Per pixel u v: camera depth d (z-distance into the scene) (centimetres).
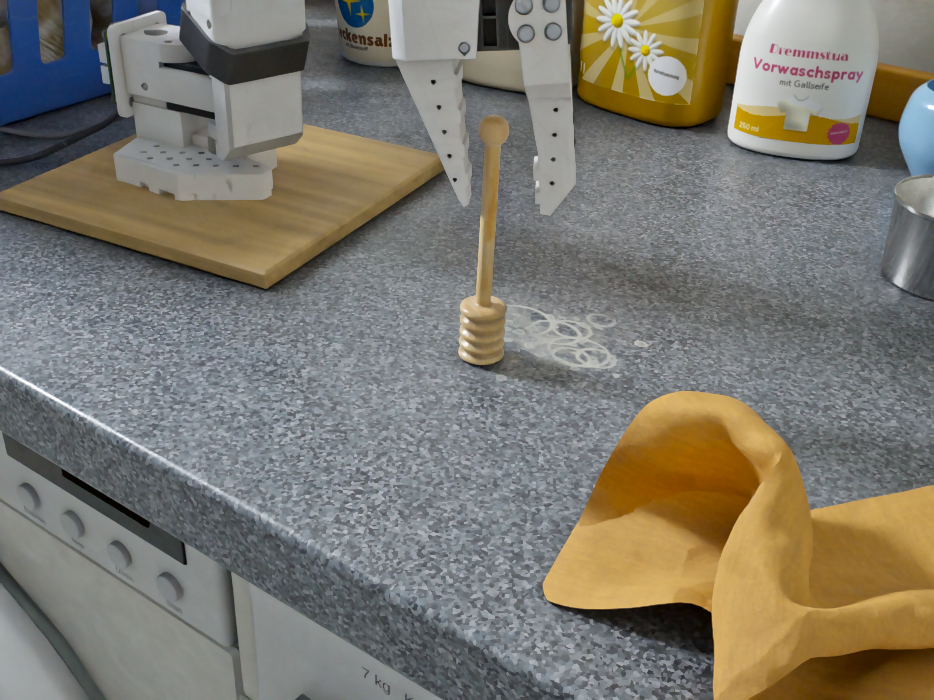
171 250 55.9
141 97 63.0
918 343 51.5
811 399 47.2
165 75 60.8
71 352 48.8
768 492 32.7
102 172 63.6
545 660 34.2
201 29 55.4
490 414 45.6
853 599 32.5
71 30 73.0
